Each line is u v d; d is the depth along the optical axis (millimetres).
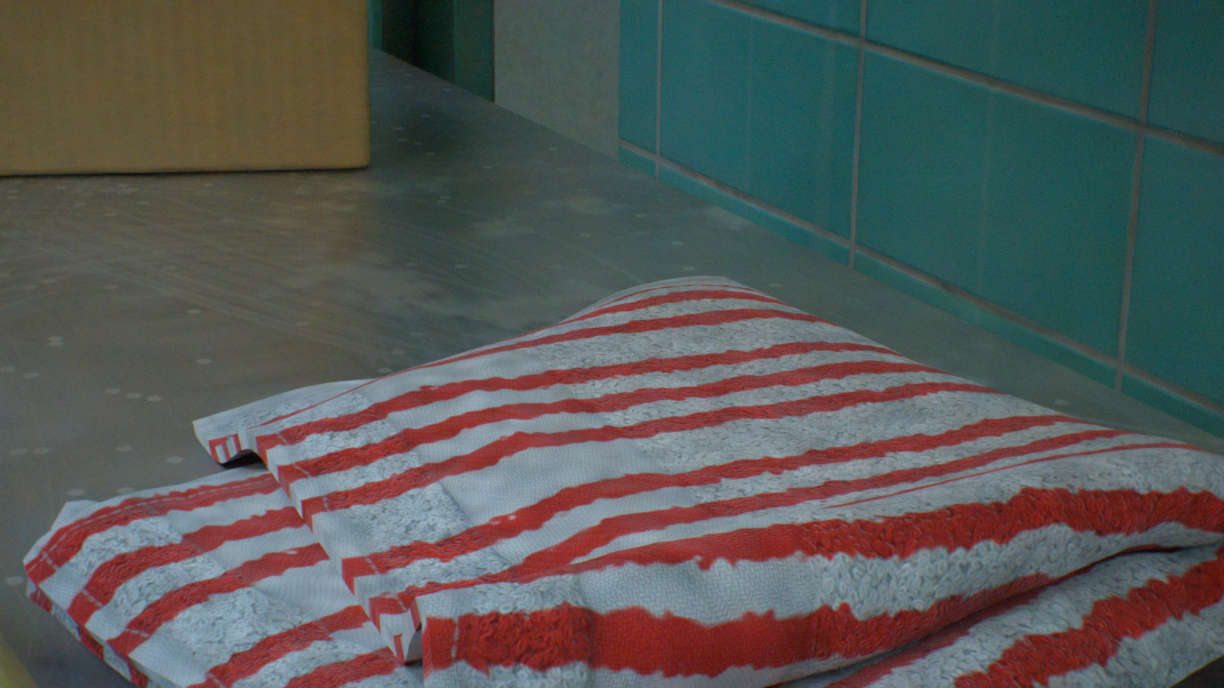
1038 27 918
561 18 1239
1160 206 866
